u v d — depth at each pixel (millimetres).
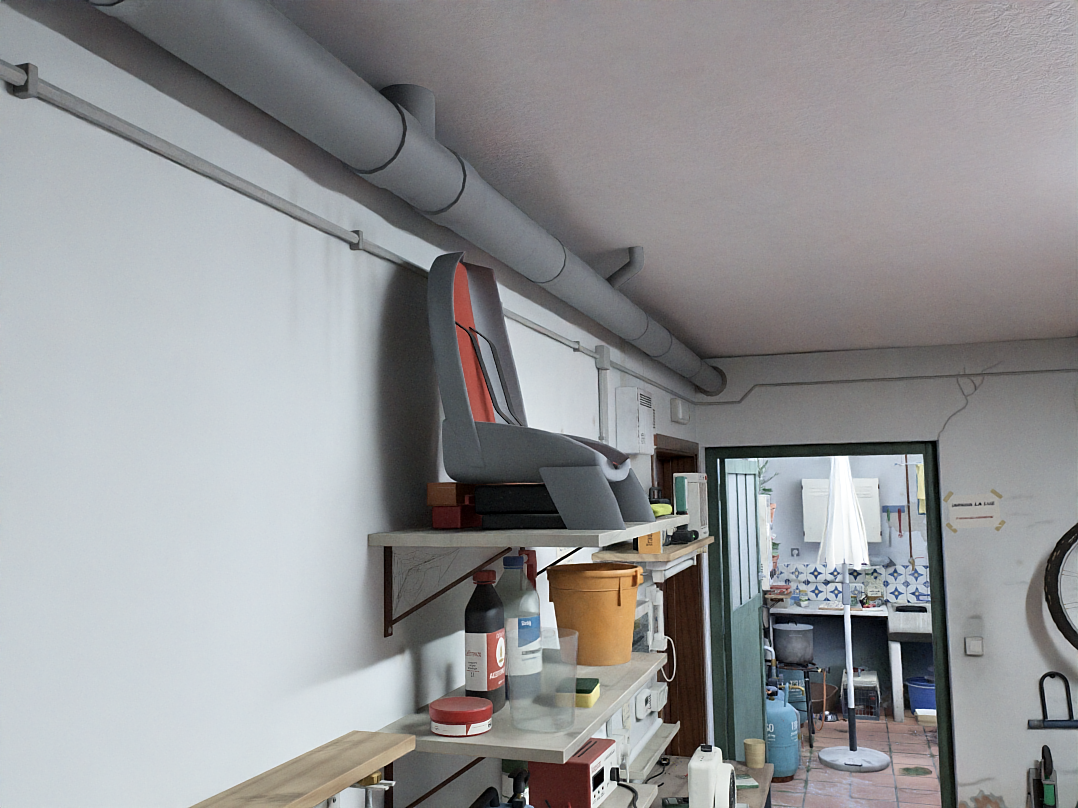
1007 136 1702
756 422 4568
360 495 1455
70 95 919
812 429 4479
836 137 1695
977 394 4255
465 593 1828
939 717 4317
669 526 1862
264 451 1222
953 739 4262
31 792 858
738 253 2537
